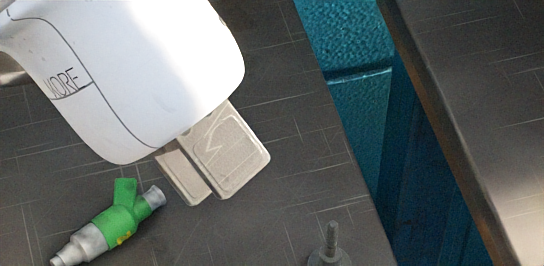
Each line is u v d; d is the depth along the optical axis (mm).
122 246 753
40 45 354
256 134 803
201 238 757
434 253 1112
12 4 340
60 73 357
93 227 737
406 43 803
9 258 747
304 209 770
